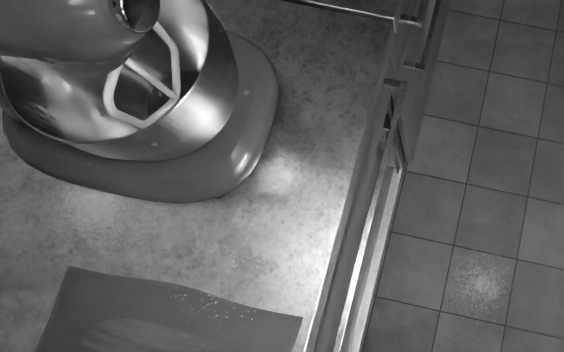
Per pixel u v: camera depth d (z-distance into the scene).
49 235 0.606
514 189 1.527
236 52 0.629
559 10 1.684
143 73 0.515
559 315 1.435
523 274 1.463
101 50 0.358
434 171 1.539
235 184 0.602
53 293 0.589
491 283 1.456
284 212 0.615
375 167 1.108
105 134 0.549
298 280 0.595
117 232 0.607
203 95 0.470
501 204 1.515
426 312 1.434
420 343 1.413
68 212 0.613
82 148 0.454
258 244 0.605
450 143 1.562
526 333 1.422
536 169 1.544
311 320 0.583
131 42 0.375
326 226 0.611
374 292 1.447
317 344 0.697
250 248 0.604
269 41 0.673
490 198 1.519
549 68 1.630
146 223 0.610
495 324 1.427
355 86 0.658
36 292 0.589
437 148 1.558
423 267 1.466
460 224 1.499
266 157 0.632
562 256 1.477
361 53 0.670
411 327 1.423
